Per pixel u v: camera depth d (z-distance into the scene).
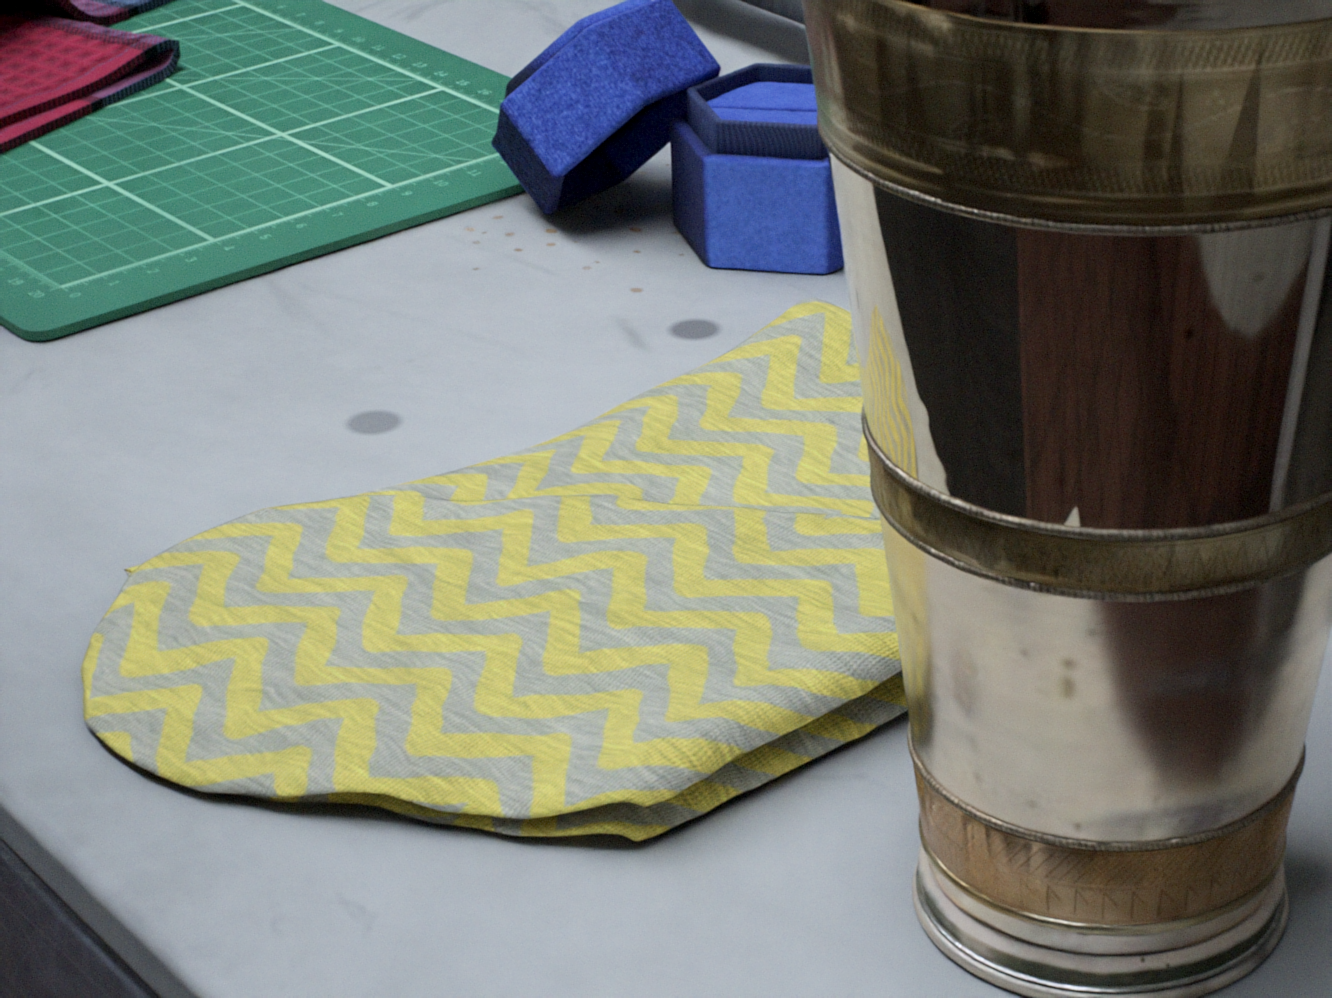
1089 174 0.353
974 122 0.355
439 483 0.569
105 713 0.501
